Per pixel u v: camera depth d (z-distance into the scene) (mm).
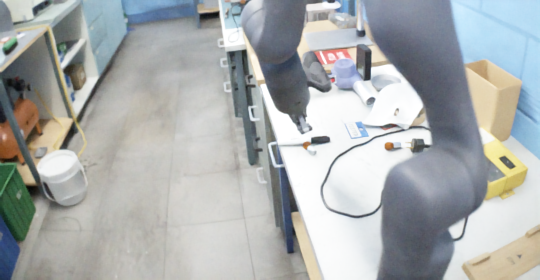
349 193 766
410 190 327
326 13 2009
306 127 725
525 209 615
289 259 1493
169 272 1432
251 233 1660
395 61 365
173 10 5244
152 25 5030
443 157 347
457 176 327
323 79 676
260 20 543
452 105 350
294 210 1552
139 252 1537
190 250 1563
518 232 564
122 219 1748
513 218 603
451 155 348
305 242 1312
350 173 829
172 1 5201
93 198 1894
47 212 1745
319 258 608
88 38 3139
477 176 329
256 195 1918
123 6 5095
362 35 1578
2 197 1427
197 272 1437
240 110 2092
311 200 758
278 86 636
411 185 328
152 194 1945
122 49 4220
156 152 2329
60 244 1530
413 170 337
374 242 627
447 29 335
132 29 4766
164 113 2803
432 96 361
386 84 1202
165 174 2114
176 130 2572
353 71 1172
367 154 888
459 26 1083
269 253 1534
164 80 3362
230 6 2567
